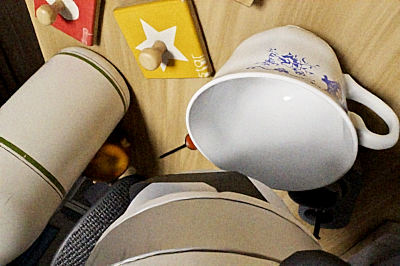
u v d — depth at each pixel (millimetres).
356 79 181
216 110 175
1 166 183
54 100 219
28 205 191
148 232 62
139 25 203
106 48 251
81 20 221
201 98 145
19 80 1905
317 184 154
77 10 214
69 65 239
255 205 72
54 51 282
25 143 196
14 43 1592
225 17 186
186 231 59
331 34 166
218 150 176
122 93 267
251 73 114
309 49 135
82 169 243
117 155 326
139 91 279
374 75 174
